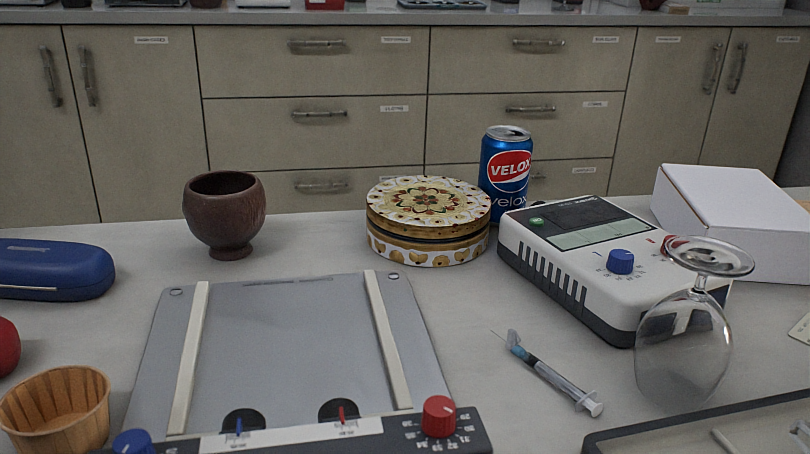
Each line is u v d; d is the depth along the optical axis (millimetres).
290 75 1776
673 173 811
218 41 1699
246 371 522
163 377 512
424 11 1794
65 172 1774
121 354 552
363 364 535
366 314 602
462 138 1962
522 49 1873
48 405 474
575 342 589
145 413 475
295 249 734
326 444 380
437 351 570
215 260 705
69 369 473
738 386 541
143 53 1676
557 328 609
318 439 383
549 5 2018
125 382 520
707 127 2119
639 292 567
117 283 655
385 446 380
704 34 1965
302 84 1793
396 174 1973
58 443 424
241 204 663
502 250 712
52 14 1581
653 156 2127
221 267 691
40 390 468
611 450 457
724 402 522
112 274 639
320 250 733
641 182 2164
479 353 570
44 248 632
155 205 1867
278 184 1912
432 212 713
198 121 1783
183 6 1725
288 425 469
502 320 618
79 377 476
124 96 1715
